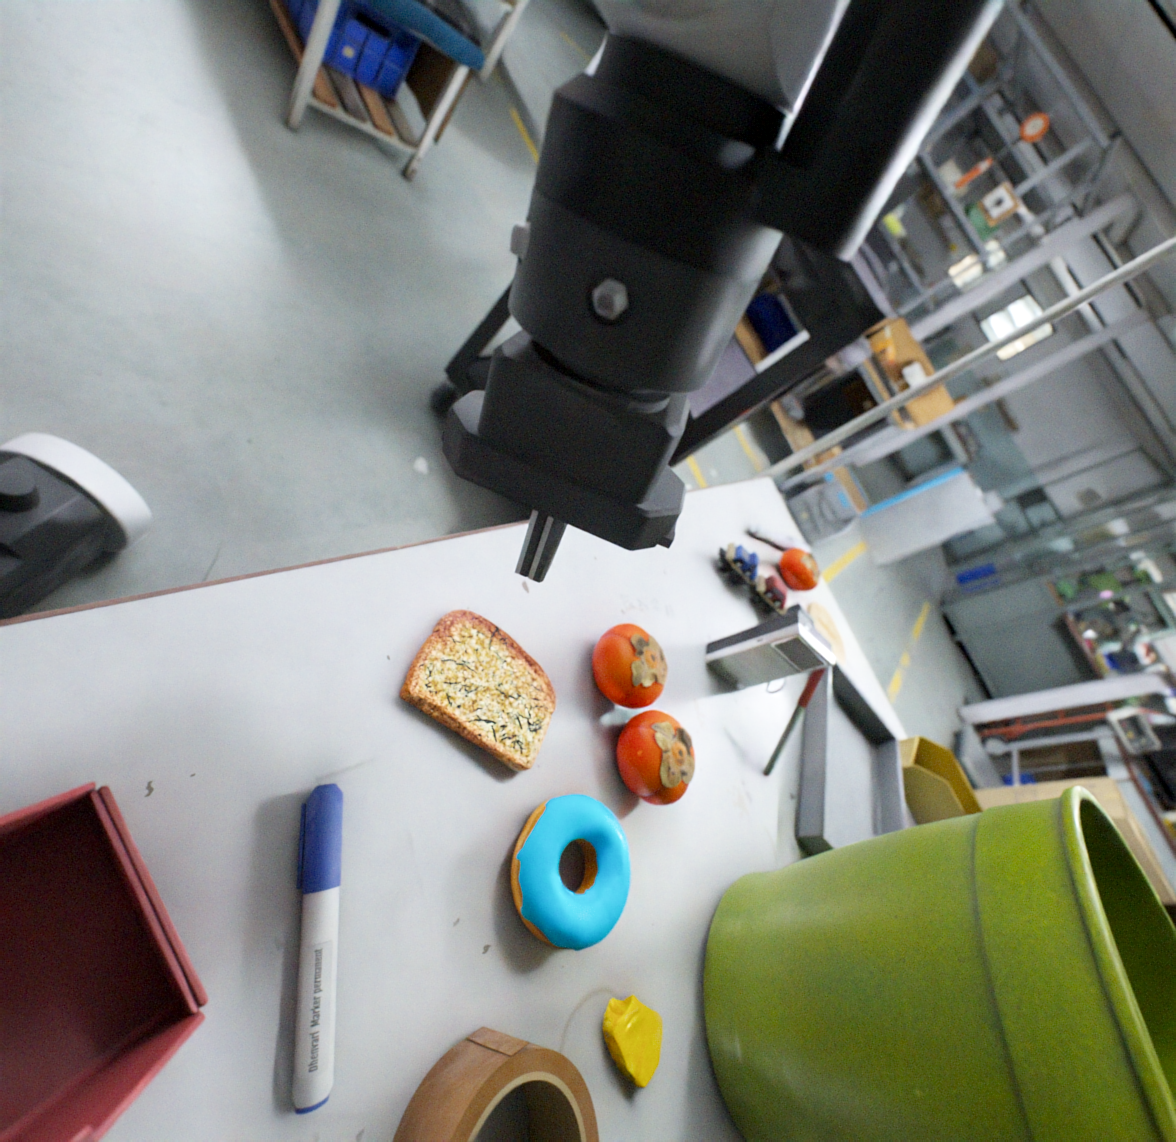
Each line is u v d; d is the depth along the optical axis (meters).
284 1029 0.246
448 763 0.352
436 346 1.649
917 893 0.325
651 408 0.207
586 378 0.199
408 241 1.769
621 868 0.371
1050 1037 0.241
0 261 0.937
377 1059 0.264
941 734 3.582
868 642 3.323
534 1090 0.295
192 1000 0.205
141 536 0.834
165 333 1.086
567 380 0.195
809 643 0.544
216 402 1.100
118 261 1.080
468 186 2.200
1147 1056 0.215
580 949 0.335
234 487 1.055
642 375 0.179
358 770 0.312
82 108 1.163
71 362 0.949
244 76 1.553
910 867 0.345
